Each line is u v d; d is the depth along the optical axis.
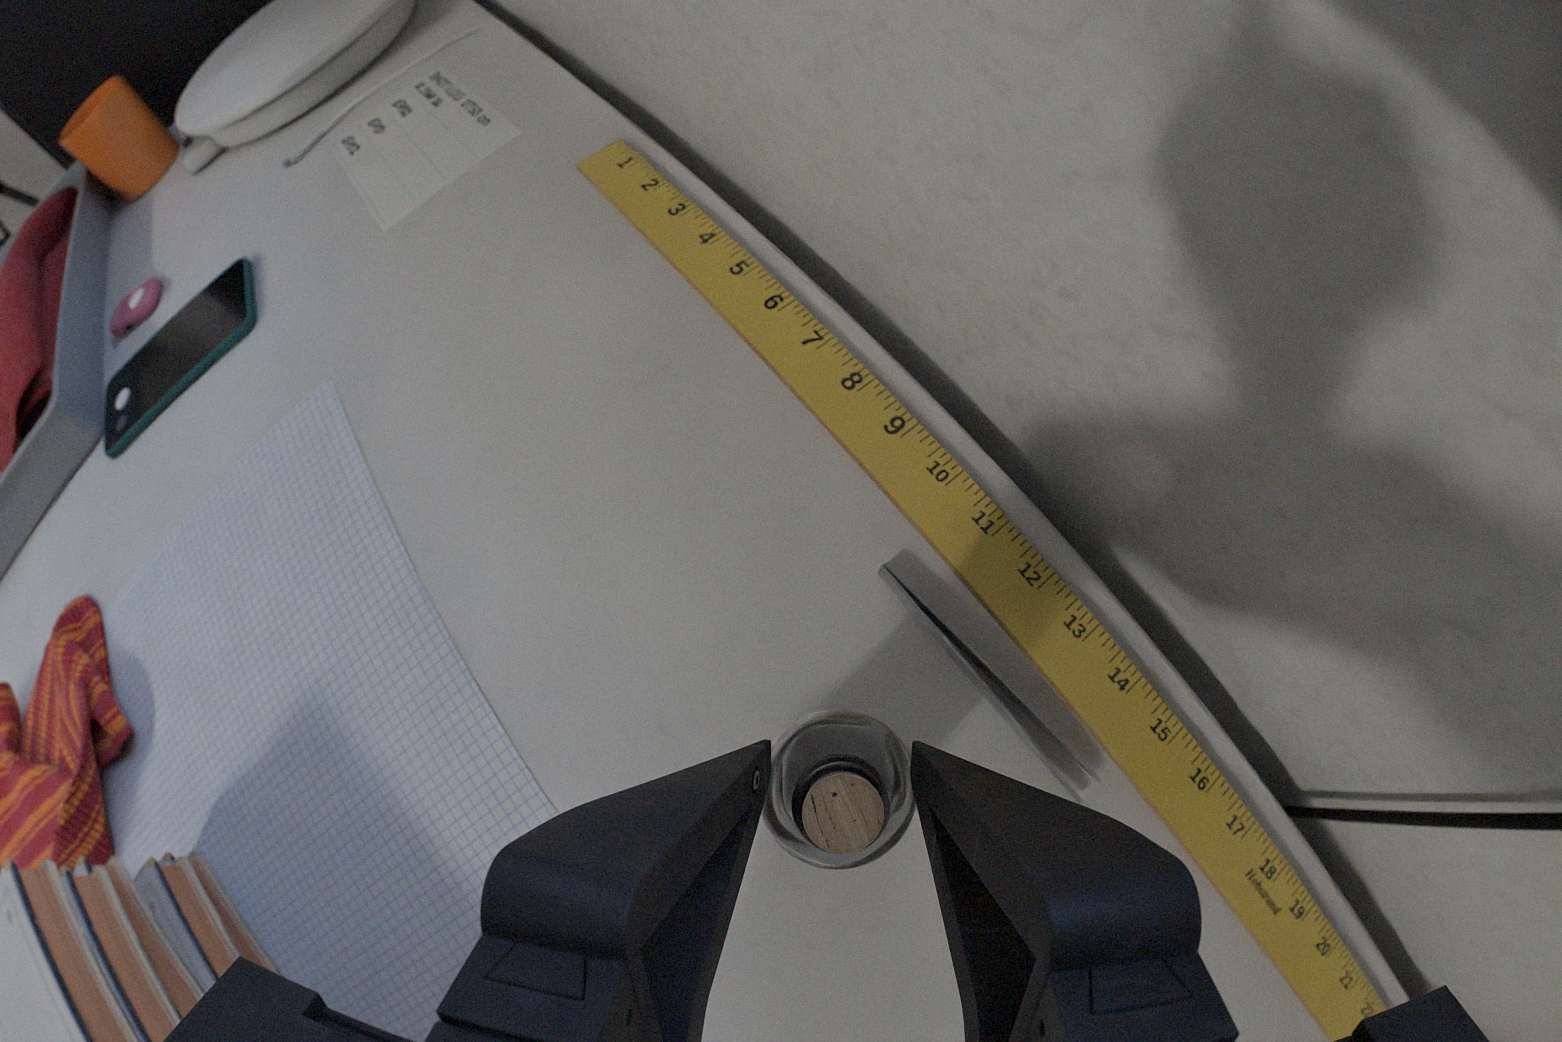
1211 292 0.126
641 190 0.277
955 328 0.234
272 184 0.317
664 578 0.225
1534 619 0.083
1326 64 0.069
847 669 0.213
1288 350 0.116
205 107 0.300
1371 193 0.078
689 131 0.302
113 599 0.231
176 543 0.238
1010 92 0.135
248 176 0.325
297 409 0.256
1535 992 0.102
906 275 0.237
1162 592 0.223
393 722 0.211
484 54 0.339
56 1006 0.083
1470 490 0.089
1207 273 0.124
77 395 0.242
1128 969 0.055
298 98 0.321
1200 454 0.163
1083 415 0.201
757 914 0.189
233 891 0.188
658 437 0.242
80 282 0.273
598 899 0.062
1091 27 0.103
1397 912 0.172
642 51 0.275
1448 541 0.100
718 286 0.256
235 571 0.232
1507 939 0.113
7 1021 0.077
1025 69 0.125
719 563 0.226
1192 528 0.186
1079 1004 0.051
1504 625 0.092
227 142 0.327
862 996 0.179
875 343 0.251
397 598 0.225
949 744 0.204
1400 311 0.086
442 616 0.223
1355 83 0.067
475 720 0.211
